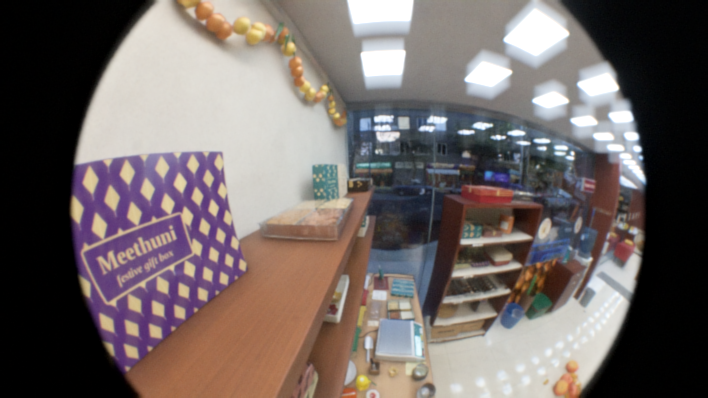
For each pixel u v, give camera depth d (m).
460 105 1.007
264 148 0.367
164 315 0.053
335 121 0.900
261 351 0.078
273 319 0.113
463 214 0.873
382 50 0.515
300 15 0.273
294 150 0.525
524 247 0.890
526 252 0.856
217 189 0.140
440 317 1.247
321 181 0.573
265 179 0.384
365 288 1.131
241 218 0.300
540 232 1.109
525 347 0.721
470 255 1.163
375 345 0.754
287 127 0.463
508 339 0.948
